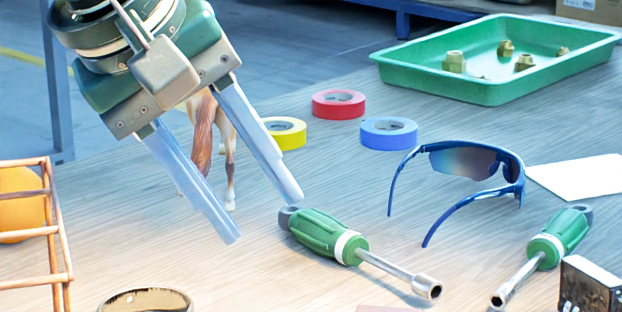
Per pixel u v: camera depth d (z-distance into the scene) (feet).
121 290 3.041
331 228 3.339
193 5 2.144
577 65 5.000
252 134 2.300
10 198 2.314
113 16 2.009
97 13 2.223
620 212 3.665
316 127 4.446
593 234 3.513
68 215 3.689
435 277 3.255
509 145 4.237
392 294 3.162
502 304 3.007
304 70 14.659
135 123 2.177
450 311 3.071
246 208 3.723
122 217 3.669
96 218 3.664
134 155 4.183
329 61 15.025
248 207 3.730
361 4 17.932
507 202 3.746
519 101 4.712
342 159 4.123
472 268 3.305
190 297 3.005
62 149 8.906
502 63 5.174
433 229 3.422
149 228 3.587
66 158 8.949
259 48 15.644
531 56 5.009
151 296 3.072
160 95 1.889
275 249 3.435
